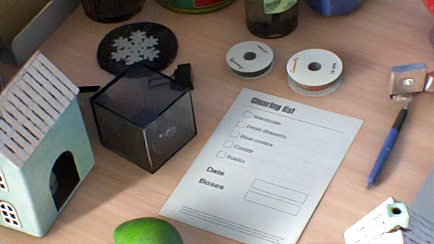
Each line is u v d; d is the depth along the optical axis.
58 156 1.060
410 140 1.129
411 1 1.293
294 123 1.160
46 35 1.298
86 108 1.209
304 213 1.068
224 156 1.134
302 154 1.126
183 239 1.060
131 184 1.119
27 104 1.014
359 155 1.120
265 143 1.143
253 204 1.083
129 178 1.126
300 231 1.052
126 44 1.272
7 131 0.992
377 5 1.294
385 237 0.853
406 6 1.287
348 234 0.896
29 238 1.079
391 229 0.850
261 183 1.102
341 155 1.121
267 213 1.073
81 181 1.123
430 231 0.885
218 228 1.065
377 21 1.272
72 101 1.058
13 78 1.029
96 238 1.071
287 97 1.192
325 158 1.119
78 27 1.315
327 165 1.112
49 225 1.081
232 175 1.114
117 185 1.120
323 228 1.054
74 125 1.075
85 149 1.112
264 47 1.237
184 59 1.254
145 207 1.095
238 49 1.239
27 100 1.016
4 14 1.260
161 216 1.084
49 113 1.028
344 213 1.065
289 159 1.123
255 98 1.194
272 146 1.138
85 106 1.211
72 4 1.329
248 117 1.173
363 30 1.263
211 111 1.187
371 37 1.252
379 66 1.215
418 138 1.130
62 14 1.316
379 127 1.146
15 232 1.086
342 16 1.285
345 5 1.272
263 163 1.122
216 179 1.112
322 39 1.258
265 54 1.229
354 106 1.173
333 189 1.089
